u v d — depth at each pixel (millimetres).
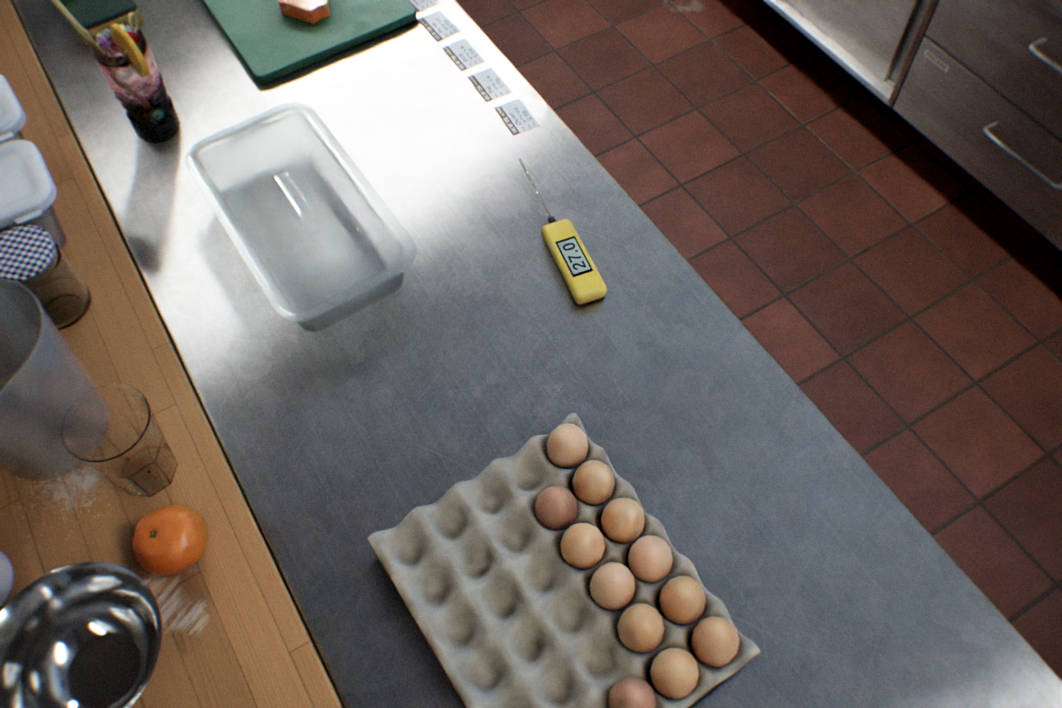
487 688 841
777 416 991
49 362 1042
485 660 849
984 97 1967
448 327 1059
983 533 1799
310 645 868
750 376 1018
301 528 930
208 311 1076
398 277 1099
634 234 1129
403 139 1222
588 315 1065
